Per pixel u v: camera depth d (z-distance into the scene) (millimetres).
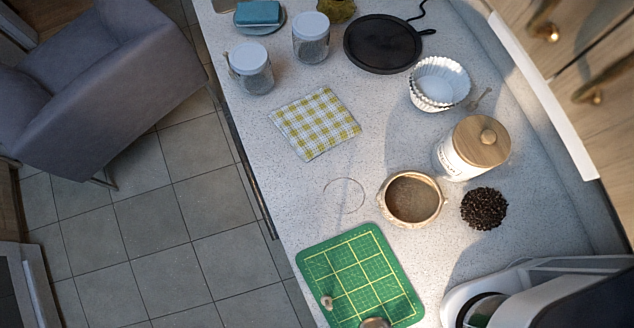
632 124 248
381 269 708
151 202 1642
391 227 736
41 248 1554
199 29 1925
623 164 270
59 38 1345
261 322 1502
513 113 819
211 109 1785
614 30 230
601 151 291
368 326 667
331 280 700
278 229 730
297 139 777
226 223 1625
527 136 803
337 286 697
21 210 1604
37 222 1591
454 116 812
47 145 1041
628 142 258
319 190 755
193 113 1776
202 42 1900
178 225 1615
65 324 1454
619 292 384
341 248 719
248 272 1565
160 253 1575
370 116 806
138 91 1196
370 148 784
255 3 838
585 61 271
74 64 1292
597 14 238
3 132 973
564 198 761
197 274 1554
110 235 1589
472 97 827
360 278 702
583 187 705
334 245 720
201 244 1594
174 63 1229
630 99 241
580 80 286
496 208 719
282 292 1543
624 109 250
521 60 455
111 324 1468
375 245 722
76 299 1493
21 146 965
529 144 797
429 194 727
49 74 1292
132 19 1130
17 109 1032
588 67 271
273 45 854
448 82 783
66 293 1498
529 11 309
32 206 1613
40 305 1298
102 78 1038
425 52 860
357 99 817
